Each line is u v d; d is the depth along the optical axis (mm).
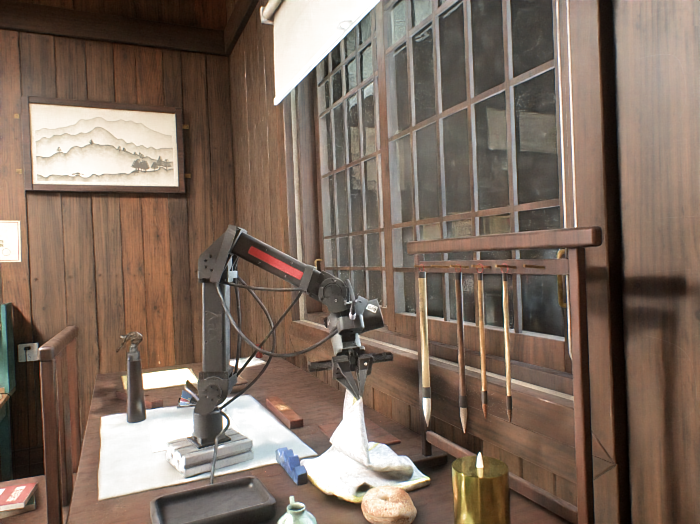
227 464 1043
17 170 2592
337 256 1926
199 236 2977
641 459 715
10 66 2607
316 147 2064
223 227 3033
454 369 1090
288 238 2067
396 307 1433
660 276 679
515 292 995
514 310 999
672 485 676
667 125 662
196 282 2968
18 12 2597
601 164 728
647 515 710
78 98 2730
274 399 1458
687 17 634
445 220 1198
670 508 679
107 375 1976
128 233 2824
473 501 667
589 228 637
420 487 919
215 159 3018
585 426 659
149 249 2867
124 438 1237
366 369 992
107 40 2769
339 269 1910
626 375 731
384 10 1421
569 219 866
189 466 1004
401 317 1396
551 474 867
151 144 2839
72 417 1823
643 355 706
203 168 2989
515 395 906
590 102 740
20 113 2623
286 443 1159
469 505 670
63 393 1580
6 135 2598
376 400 1458
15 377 2605
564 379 870
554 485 864
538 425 859
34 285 2642
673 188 659
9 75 2605
